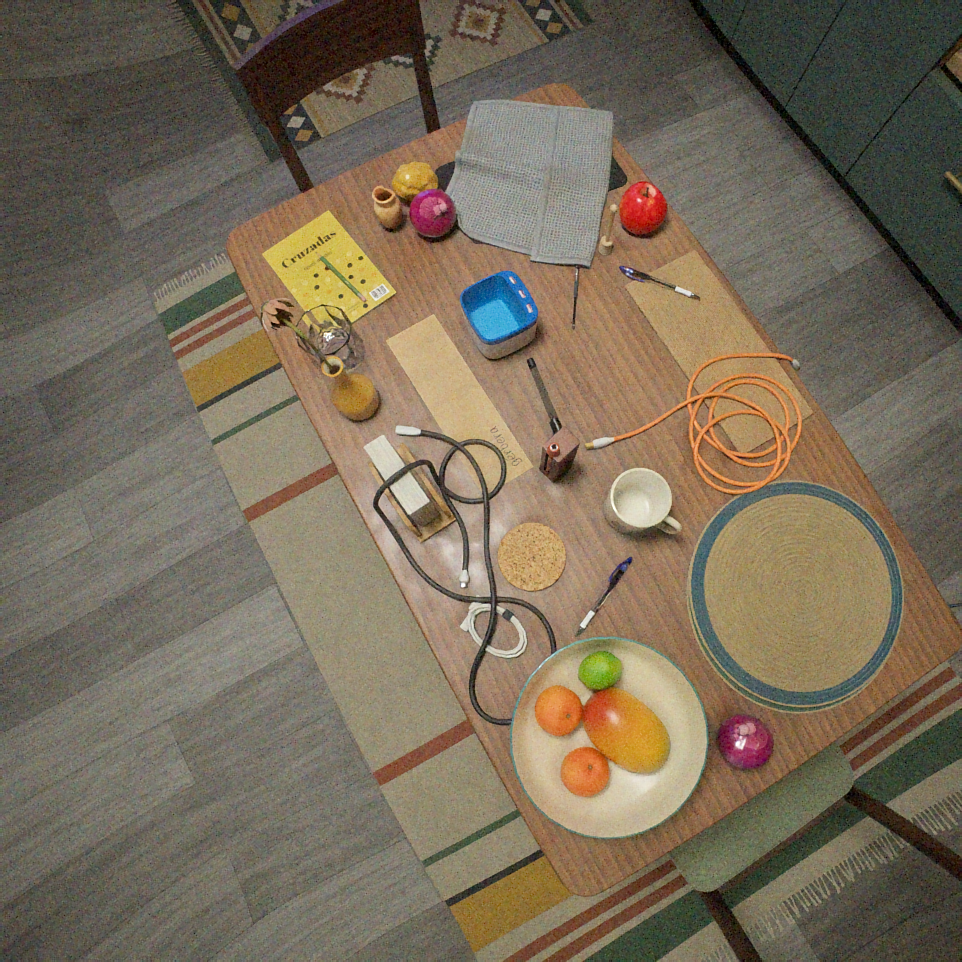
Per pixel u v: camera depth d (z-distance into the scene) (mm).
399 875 1408
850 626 808
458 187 971
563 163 976
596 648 773
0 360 1727
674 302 923
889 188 1633
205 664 1526
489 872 1407
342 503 1618
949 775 1448
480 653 793
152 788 1453
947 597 1552
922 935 1384
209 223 1831
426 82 1209
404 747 1477
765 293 1760
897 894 1396
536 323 859
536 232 950
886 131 1568
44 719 1494
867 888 1396
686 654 809
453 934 1375
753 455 861
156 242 1819
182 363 1715
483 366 905
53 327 1753
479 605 811
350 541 1595
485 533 839
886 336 1730
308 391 898
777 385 887
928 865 1410
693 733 737
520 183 964
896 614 809
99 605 1560
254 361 1714
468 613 810
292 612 1553
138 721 1491
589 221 952
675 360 903
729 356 896
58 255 1810
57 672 1520
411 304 929
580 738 778
